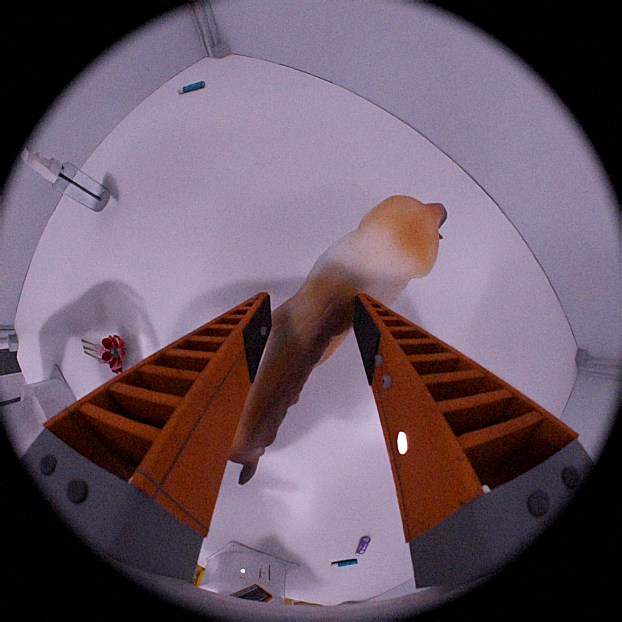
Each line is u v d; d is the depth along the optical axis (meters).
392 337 0.061
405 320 0.073
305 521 0.218
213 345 0.060
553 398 0.236
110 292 0.223
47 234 0.220
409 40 0.113
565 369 0.239
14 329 0.208
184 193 0.230
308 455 0.223
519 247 0.242
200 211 0.230
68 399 0.197
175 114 0.235
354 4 0.089
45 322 0.215
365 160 0.238
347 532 0.218
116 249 0.225
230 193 0.232
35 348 0.211
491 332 0.235
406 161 0.240
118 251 0.225
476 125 0.167
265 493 0.219
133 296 0.224
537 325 0.239
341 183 0.236
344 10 0.103
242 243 0.230
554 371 0.238
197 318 0.225
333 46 0.172
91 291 0.222
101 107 0.172
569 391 0.238
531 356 0.236
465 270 0.237
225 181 0.232
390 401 0.053
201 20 0.138
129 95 0.201
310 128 0.238
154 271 0.226
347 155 0.238
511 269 0.240
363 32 0.130
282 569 0.195
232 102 0.238
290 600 0.848
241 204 0.232
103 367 0.218
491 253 0.239
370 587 0.209
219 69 0.242
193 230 0.229
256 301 0.092
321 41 0.170
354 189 0.236
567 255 0.179
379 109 0.244
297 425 0.224
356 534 0.218
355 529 0.219
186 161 0.232
